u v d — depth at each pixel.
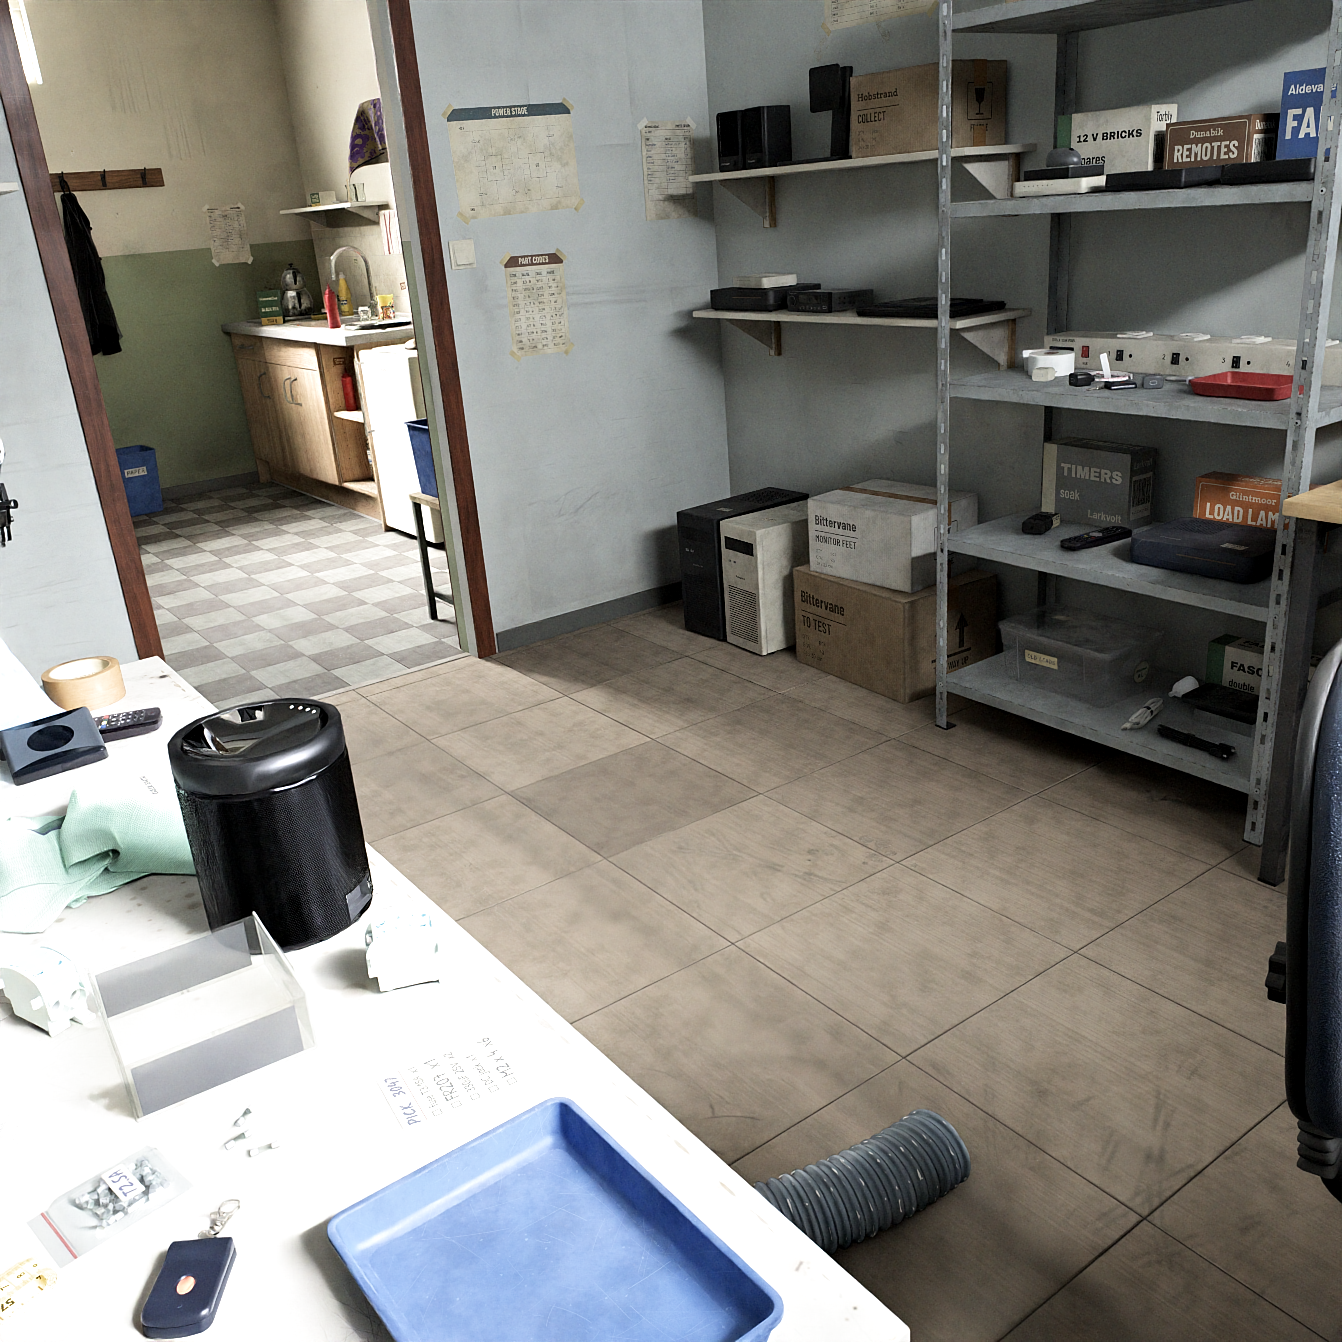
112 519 3.255
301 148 6.787
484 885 2.666
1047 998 2.159
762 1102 1.965
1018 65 3.063
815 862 2.652
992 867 2.580
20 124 2.914
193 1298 0.735
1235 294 2.776
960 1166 1.717
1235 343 2.661
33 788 1.483
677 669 3.807
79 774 1.512
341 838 1.104
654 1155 0.836
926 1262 1.651
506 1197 0.806
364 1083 0.928
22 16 6.002
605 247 3.932
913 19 3.280
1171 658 3.169
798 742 3.235
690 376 4.255
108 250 6.405
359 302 6.694
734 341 4.239
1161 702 2.899
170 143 6.450
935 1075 1.995
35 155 2.948
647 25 3.824
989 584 3.474
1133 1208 1.710
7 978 1.017
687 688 3.652
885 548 3.396
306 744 1.058
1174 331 2.919
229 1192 0.833
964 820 2.777
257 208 6.784
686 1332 0.700
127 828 1.321
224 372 6.899
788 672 3.711
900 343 3.627
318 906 1.096
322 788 1.075
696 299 4.189
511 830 2.894
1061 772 2.962
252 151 6.696
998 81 3.061
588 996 2.263
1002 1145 1.839
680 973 2.309
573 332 3.941
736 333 4.218
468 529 3.884
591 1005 2.237
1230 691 2.879
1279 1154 1.782
